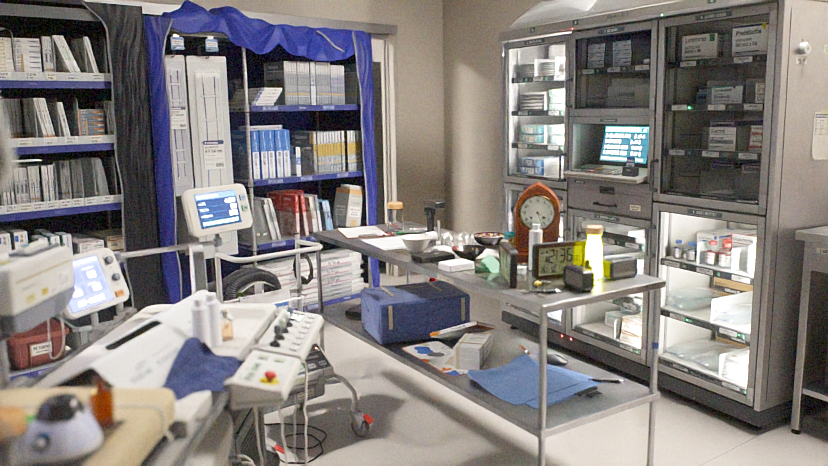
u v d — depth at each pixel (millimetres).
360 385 3954
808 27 3016
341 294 5180
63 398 1373
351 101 5120
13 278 1837
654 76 3558
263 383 1909
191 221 2698
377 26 6045
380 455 3139
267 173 4611
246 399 1888
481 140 6240
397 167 6389
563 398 2659
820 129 3150
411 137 6487
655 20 3520
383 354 4455
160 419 1567
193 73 4243
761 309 3153
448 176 6778
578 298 2398
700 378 3492
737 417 3330
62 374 1987
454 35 6455
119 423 1485
